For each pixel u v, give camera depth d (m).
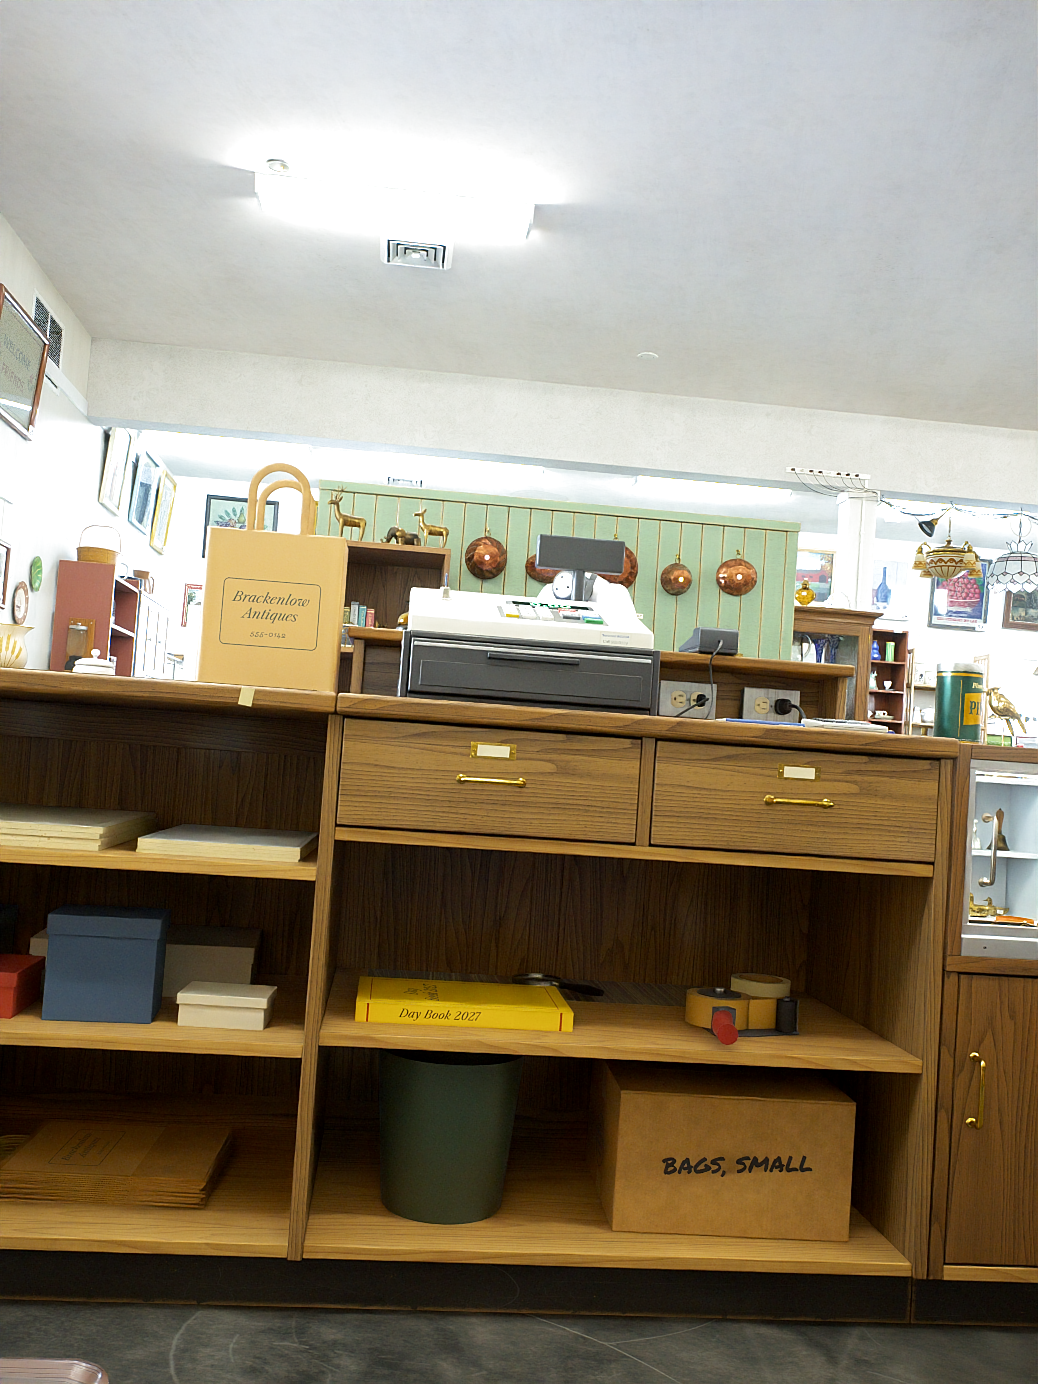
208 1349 1.698
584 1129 2.399
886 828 1.904
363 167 5.225
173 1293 1.828
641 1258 1.847
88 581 7.314
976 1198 1.899
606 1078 2.093
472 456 8.048
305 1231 1.849
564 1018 1.932
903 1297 1.937
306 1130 1.803
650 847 1.874
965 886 1.918
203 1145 2.072
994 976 1.917
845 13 3.952
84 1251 1.769
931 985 1.905
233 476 10.564
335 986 2.169
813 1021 2.155
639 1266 1.846
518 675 1.874
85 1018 1.860
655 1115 1.945
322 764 2.379
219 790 2.358
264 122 4.904
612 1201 1.946
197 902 2.346
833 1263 1.876
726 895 2.447
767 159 4.919
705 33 4.111
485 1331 1.809
